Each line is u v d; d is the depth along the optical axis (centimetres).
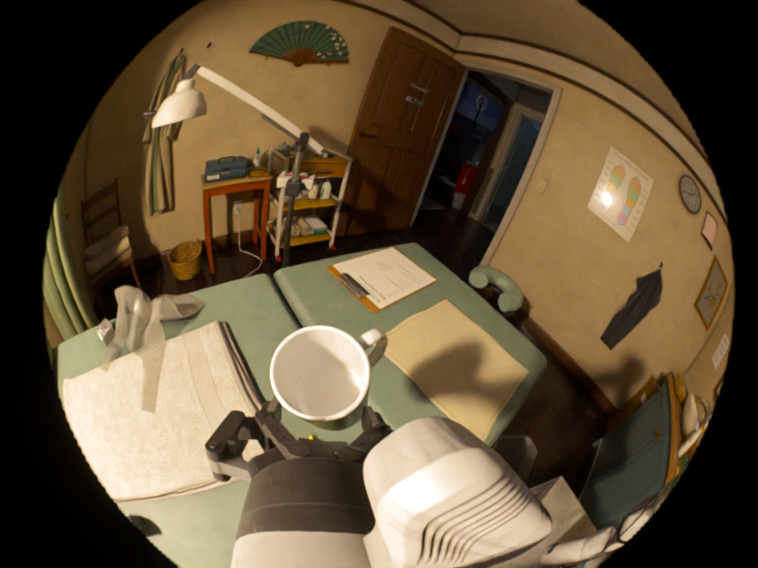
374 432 15.8
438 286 88.4
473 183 372.3
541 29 69.9
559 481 42.5
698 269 60.5
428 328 71.0
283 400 17.5
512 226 201.4
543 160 159.6
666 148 57.4
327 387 27.0
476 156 700.9
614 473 63.6
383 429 16.4
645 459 44.2
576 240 159.1
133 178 84.6
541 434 126.3
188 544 9.8
